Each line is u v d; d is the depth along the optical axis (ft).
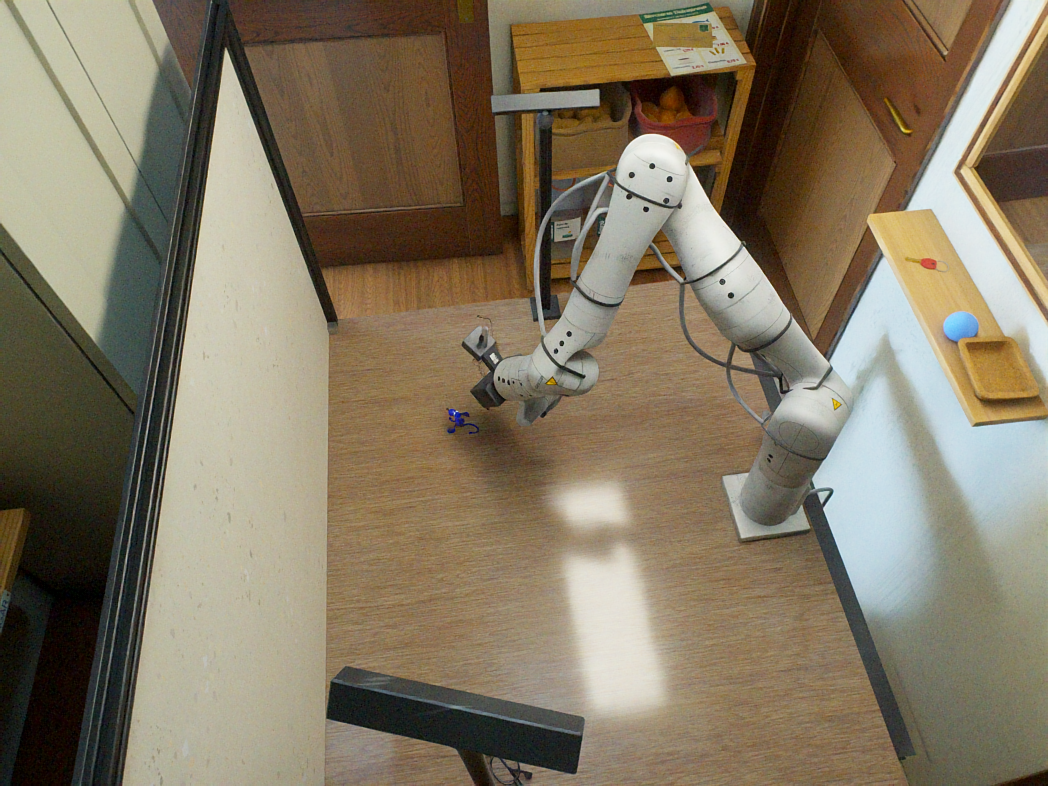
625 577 4.317
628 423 4.871
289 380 4.062
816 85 6.728
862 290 5.672
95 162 2.855
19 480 3.315
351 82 7.214
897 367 5.333
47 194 2.506
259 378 3.513
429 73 7.194
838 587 4.269
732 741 3.840
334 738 3.889
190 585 2.458
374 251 8.988
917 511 5.273
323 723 3.897
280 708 3.227
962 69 4.224
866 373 5.778
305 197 8.297
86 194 2.762
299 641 3.641
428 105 7.473
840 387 3.620
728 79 8.027
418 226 8.716
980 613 4.685
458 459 4.756
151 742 2.074
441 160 8.021
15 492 3.391
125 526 2.065
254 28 6.693
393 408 4.973
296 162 7.914
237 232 3.448
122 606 1.959
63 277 2.500
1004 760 4.604
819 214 6.936
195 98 3.088
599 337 3.618
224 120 3.460
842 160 6.408
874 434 5.755
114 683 1.843
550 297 5.249
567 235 8.573
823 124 6.675
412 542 4.461
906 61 5.302
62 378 2.787
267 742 3.011
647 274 8.981
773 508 4.227
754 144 8.014
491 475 4.689
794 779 3.740
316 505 4.327
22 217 2.307
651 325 5.299
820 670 4.018
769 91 7.500
